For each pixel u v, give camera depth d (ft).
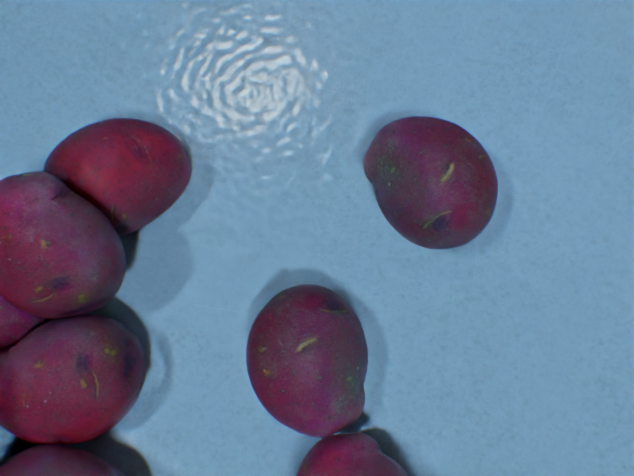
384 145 1.745
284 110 1.944
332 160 1.918
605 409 1.798
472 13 1.984
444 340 1.832
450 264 1.865
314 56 1.970
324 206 1.897
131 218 1.742
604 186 1.895
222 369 1.826
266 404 1.656
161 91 1.958
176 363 1.831
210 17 1.993
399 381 1.815
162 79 1.964
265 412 1.807
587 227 1.877
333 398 1.626
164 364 1.831
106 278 1.601
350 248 1.876
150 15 1.996
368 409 1.804
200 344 1.838
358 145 1.924
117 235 1.646
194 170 1.918
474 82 1.950
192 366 1.829
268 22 1.988
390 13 1.988
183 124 1.941
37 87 1.964
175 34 1.986
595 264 1.860
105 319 1.701
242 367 1.827
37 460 1.598
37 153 1.932
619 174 1.900
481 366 1.819
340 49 1.972
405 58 1.965
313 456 1.638
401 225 1.745
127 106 1.952
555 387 1.808
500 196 1.895
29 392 1.605
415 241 1.759
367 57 1.967
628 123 1.924
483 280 1.857
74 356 1.619
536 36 1.970
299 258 1.873
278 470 1.782
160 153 1.737
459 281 1.857
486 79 1.951
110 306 1.858
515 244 1.872
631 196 1.890
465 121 1.932
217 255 1.878
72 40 1.986
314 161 1.918
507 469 1.776
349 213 1.892
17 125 1.946
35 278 1.549
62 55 1.979
